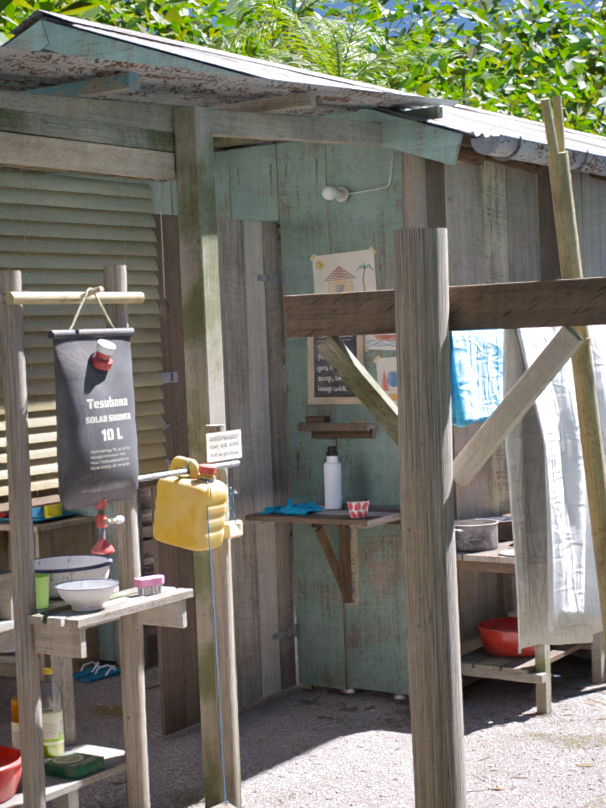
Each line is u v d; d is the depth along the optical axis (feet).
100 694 21.701
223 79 15.272
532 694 20.659
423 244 7.486
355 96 17.842
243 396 20.469
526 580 8.891
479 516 21.469
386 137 19.227
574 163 20.418
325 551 20.260
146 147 15.320
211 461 15.009
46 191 14.312
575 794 16.205
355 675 20.925
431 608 7.574
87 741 19.171
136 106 15.204
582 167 20.609
